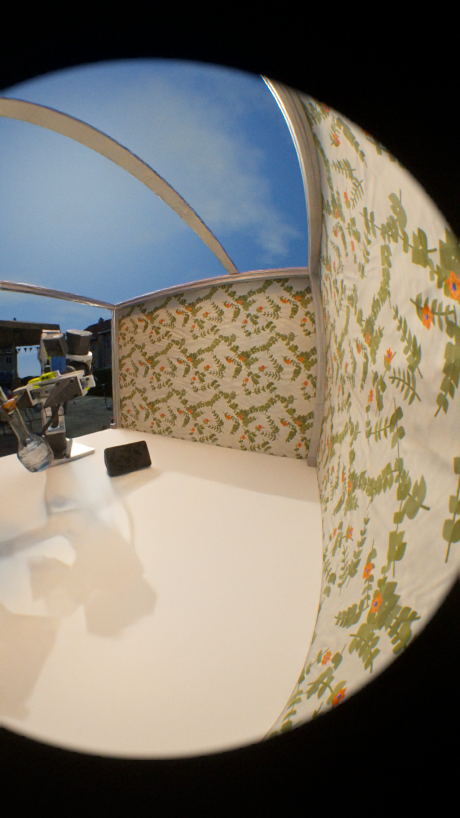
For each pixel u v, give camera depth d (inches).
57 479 22.12
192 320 32.68
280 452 26.75
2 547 10.65
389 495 3.82
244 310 27.15
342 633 2.03
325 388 20.81
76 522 14.98
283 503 15.93
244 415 29.72
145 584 9.40
